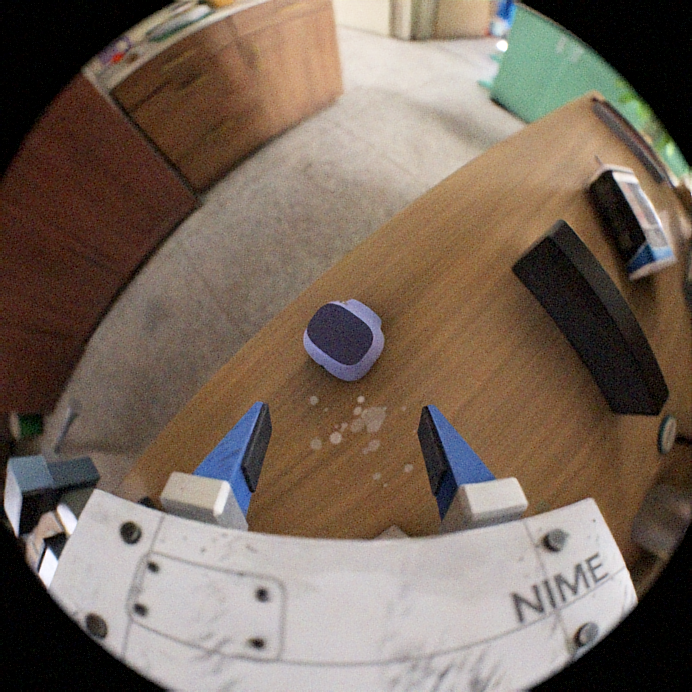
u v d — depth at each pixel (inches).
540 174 8.13
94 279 38.16
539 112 39.37
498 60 37.39
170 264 47.07
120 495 7.76
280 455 7.61
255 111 37.97
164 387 44.22
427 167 45.84
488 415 7.34
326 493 7.40
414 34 50.64
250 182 47.95
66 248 28.43
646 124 13.95
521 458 7.10
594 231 7.72
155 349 45.21
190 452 7.79
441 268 7.93
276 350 7.97
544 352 7.41
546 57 24.19
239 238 46.44
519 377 7.40
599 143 8.23
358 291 8.01
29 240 20.48
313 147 48.06
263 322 44.21
